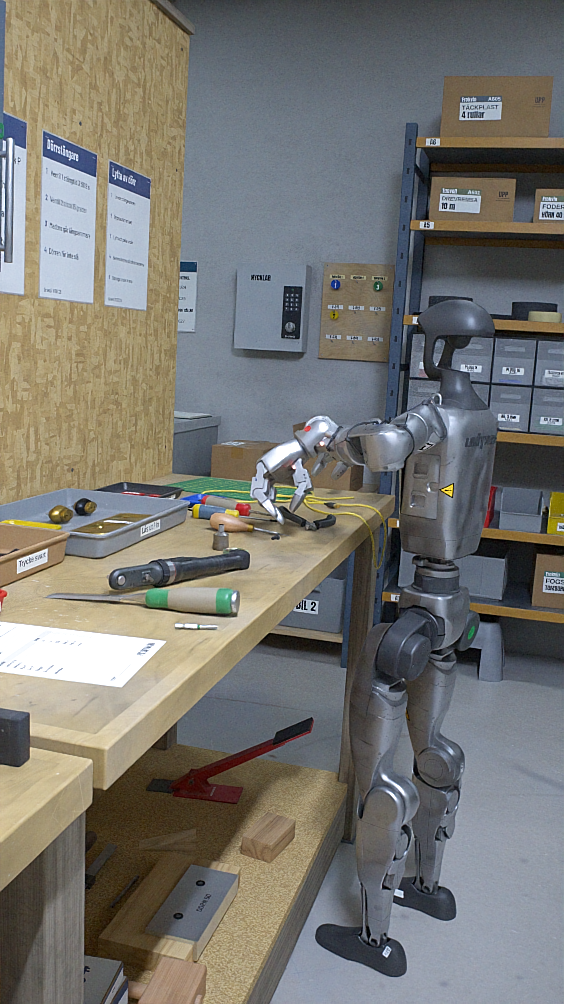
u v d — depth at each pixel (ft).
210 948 5.245
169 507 5.663
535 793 8.507
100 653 3.200
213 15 12.513
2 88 4.191
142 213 6.635
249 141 12.635
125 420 6.733
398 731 5.750
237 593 3.724
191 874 5.712
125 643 3.321
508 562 12.061
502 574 11.264
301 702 10.425
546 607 11.217
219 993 4.873
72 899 2.574
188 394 13.431
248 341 12.735
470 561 11.368
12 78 4.914
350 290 12.501
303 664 11.690
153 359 7.103
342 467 6.861
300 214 12.589
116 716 2.680
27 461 5.486
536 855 7.421
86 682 2.925
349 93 12.167
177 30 6.885
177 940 5.090
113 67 5.989
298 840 6.484
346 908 6.573
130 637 3.392
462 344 5.584
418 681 6.328
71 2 5.399
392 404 11.156
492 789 8.546
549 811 8.173
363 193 12.312
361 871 5.874
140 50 6.334
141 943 5.052
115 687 2.903
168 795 7.026
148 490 6.564
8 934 2.471
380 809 5.733
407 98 11.971
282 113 12.452
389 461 4.727
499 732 9.879
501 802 8.300
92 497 5.802
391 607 12.909
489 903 6.721
